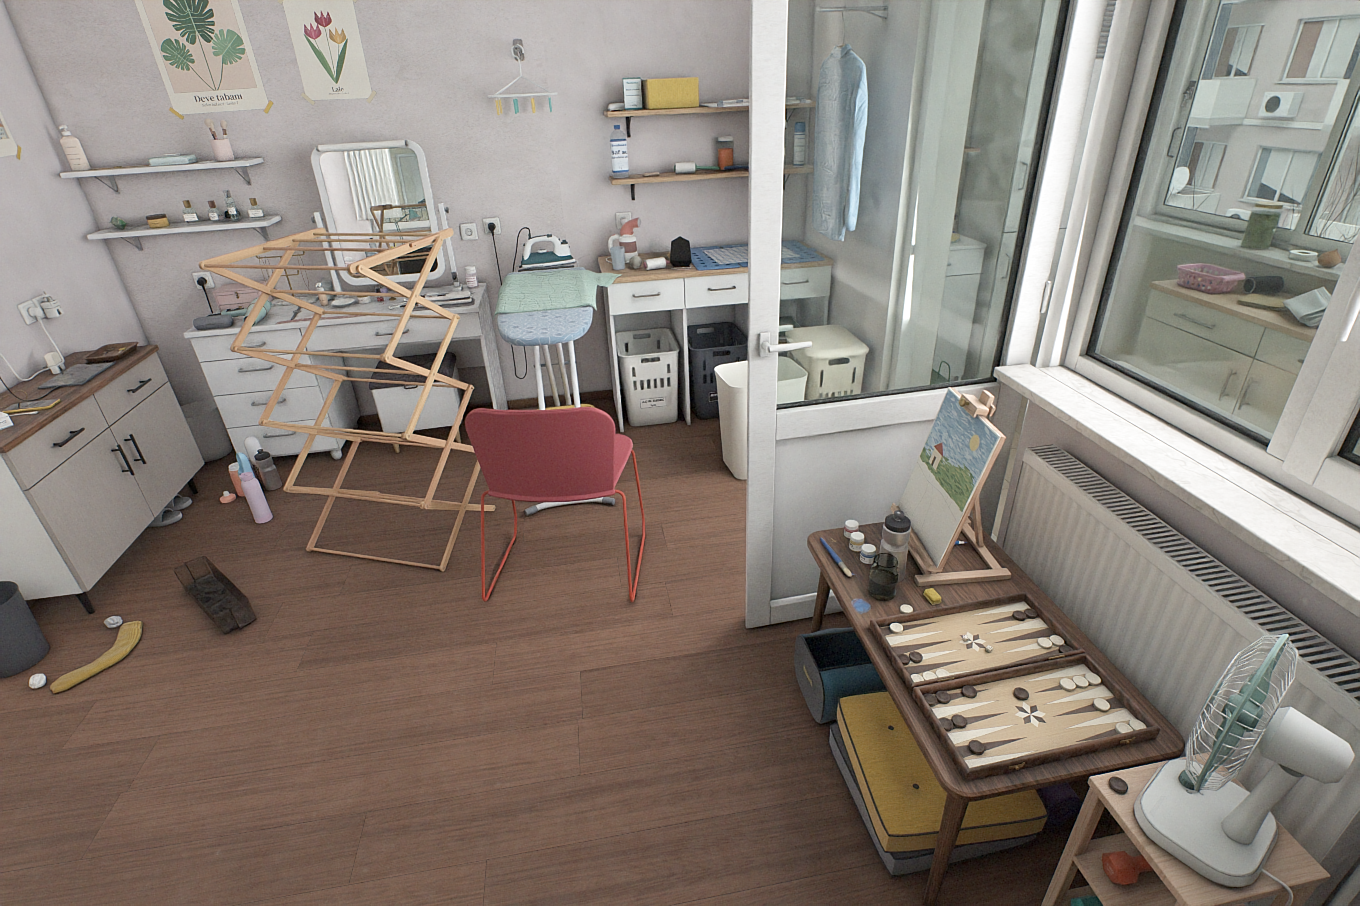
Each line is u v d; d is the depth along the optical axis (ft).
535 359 10.547
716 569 8.689
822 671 6.265
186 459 10.383
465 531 9.658
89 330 10.211
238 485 10.639
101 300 10.546
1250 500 4.468
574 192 11.650
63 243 9.869
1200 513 4.952
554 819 5.798
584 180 11.587
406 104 10.612
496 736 6.570
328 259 11.006
